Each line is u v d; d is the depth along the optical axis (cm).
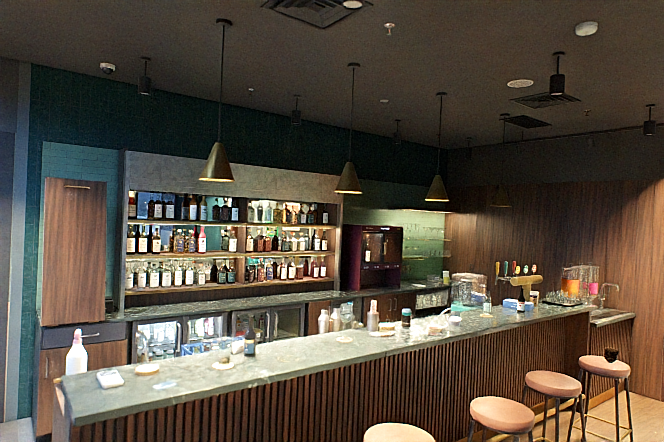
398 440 205.0
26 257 362.8
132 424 188.8
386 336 272.8
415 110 459.7
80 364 226.9
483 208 641.9
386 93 402.4
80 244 337.6
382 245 552.1
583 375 423.4
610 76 331.4
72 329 331.5
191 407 204.7
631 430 338.4
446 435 324.7
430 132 569.8
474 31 264.3
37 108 364.1
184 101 438.6
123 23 275.3
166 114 428.3
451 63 319.1
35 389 343.3
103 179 395.8
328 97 424.6
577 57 297.4
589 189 526.2
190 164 413.2
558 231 554.0
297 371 208.3
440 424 319.9
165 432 199.1
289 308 453.8
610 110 426.1
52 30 291.3
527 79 346.6
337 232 531.2
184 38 294.9
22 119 358.2
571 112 439.9
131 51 323.8
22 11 264.5
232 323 415.0
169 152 431.2
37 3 253.1
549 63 310.6
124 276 381.3
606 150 512.6
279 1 237.5
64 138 376.6
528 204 586.9
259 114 490.4
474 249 651.9
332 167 556.1
